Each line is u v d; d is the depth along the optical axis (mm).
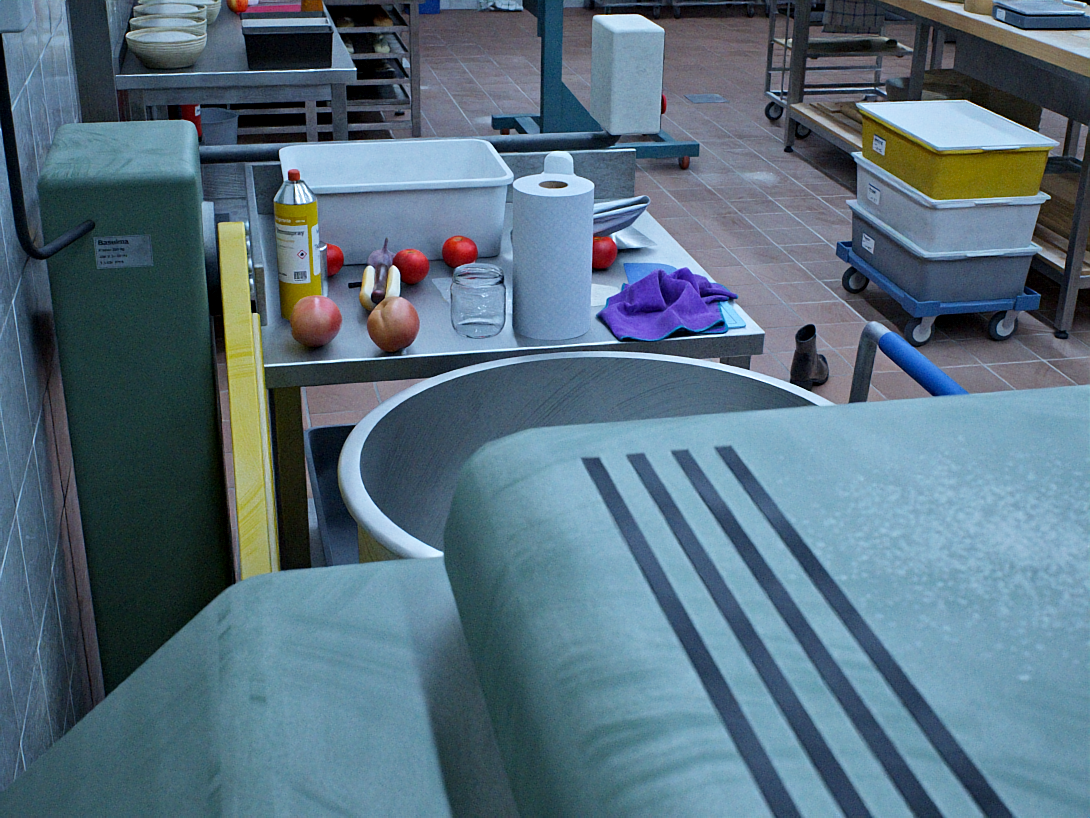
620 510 574
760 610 509
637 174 6369
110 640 2189
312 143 2753
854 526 567
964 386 4249
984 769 430
